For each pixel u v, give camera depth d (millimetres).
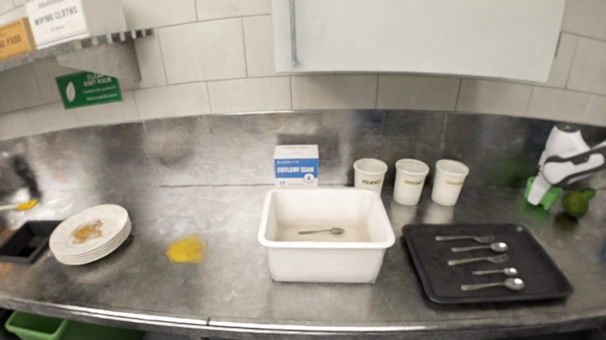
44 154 1248
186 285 802
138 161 1224
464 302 651
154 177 1262
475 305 662
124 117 1135
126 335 1492
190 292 780
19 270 885
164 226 1037
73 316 748
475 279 724
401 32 584
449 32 567
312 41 621
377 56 622
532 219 908
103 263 895
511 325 587
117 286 811
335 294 741
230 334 690
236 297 757
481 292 687
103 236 939
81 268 880
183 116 1094
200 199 1170
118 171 1263
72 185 1335
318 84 995
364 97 1001
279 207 913
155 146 1176
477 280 720
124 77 925
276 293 759
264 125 1083
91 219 1029
